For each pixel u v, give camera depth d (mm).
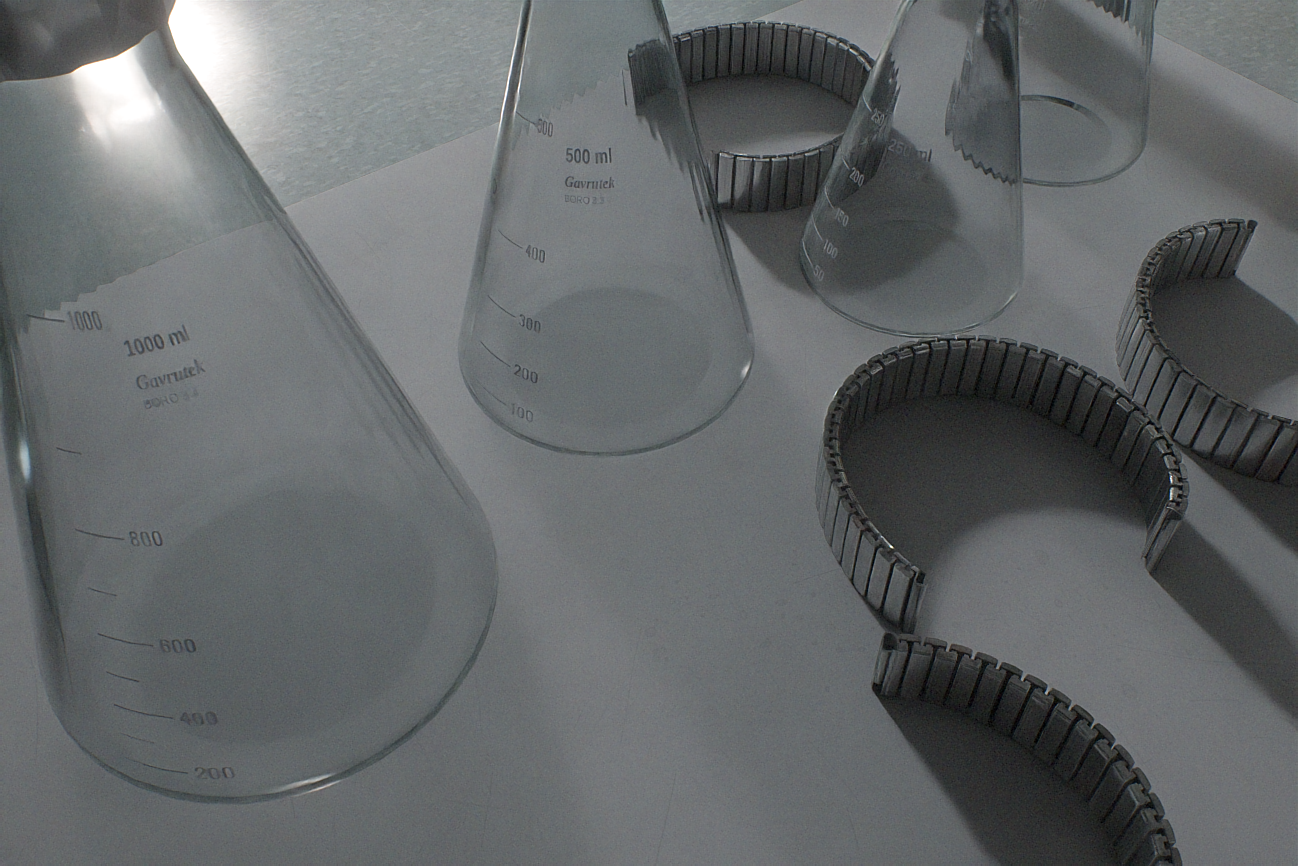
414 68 844
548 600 361
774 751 327
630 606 359
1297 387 417
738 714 334
